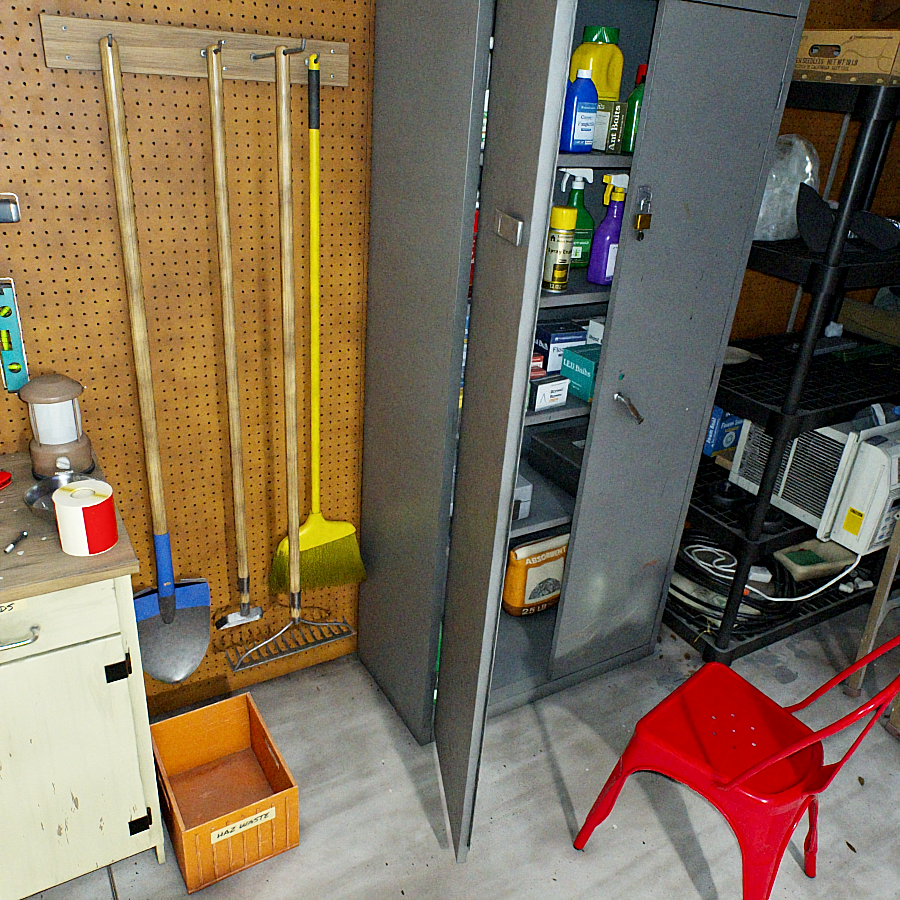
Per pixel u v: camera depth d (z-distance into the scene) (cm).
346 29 176.0
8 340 167.2
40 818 159.3
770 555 294.2
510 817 205.8
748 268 279.3
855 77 196.2
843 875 197.7
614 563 235.9
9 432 175.0
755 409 232.6
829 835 208.1
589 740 231.8
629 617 252.2
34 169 156.8
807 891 193.0
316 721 230.6
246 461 208.4
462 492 178.4
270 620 234.8
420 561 204.2
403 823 201.8
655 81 170.4
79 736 155.9
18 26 146.1
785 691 257.2
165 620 209.3
